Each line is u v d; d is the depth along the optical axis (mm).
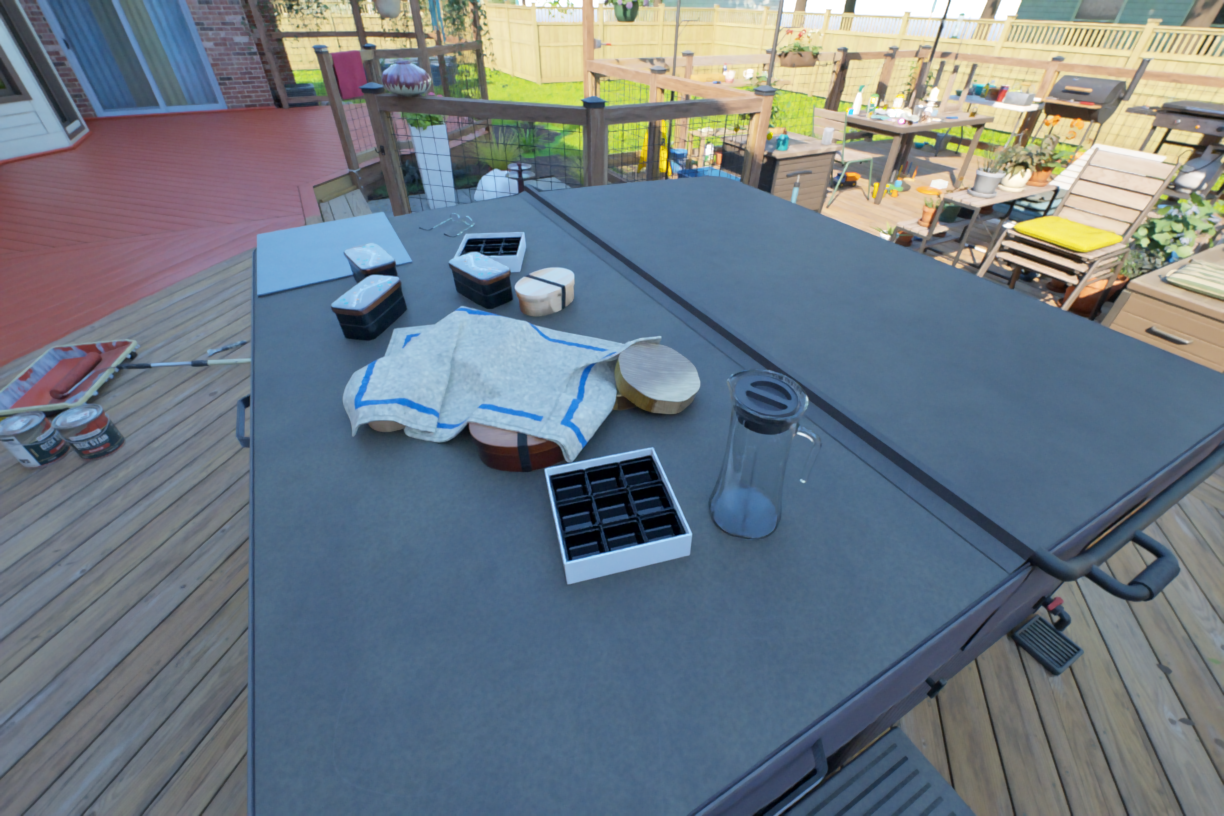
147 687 1558
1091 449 1015
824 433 1024
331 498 917
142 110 8590
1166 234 3561
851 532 839
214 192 5408
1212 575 1925
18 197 5200
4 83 6155
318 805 572
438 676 676
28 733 1455
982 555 802
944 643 742
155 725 1478
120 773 1385
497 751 608
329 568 807
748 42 15878
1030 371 1242
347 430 1057
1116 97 5630
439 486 932
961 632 771
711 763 594
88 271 3852
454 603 755
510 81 15943
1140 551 2007
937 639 703
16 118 6246
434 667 685
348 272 1629
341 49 17648
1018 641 1699
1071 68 6150
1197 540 2052
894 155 5129
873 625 717
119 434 2368
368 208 5618
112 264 3956
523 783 583
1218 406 1165
